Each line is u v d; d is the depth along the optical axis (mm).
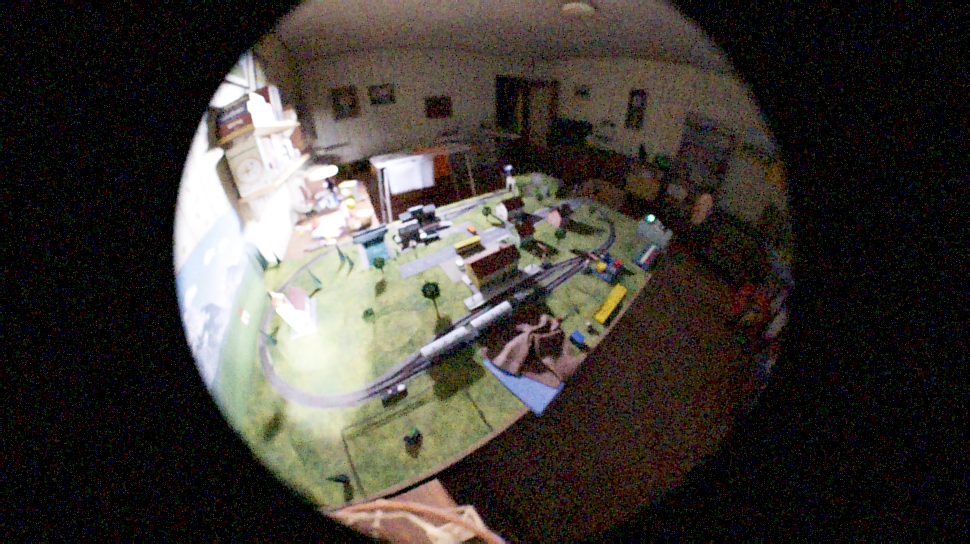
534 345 468
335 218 1189
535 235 897
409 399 378
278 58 932
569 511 491
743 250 1294
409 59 2525
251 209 631
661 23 911
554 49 2651
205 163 302
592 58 2694
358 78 2287
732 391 708
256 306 503
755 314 957
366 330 520
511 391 400
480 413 366
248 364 341
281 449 212
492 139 3873
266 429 230
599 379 1055
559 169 4064
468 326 543
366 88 2444
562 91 3540
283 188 1084
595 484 583
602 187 3224
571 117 3674
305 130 1483
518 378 424
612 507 451
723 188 1915
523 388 404
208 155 314
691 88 1701
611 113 2982
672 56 1537
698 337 1144
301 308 459
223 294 343
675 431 683
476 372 441
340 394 368
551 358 445
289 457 207
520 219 995
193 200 252
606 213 1078
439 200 3159
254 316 470
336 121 2435
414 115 3122
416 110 3092
